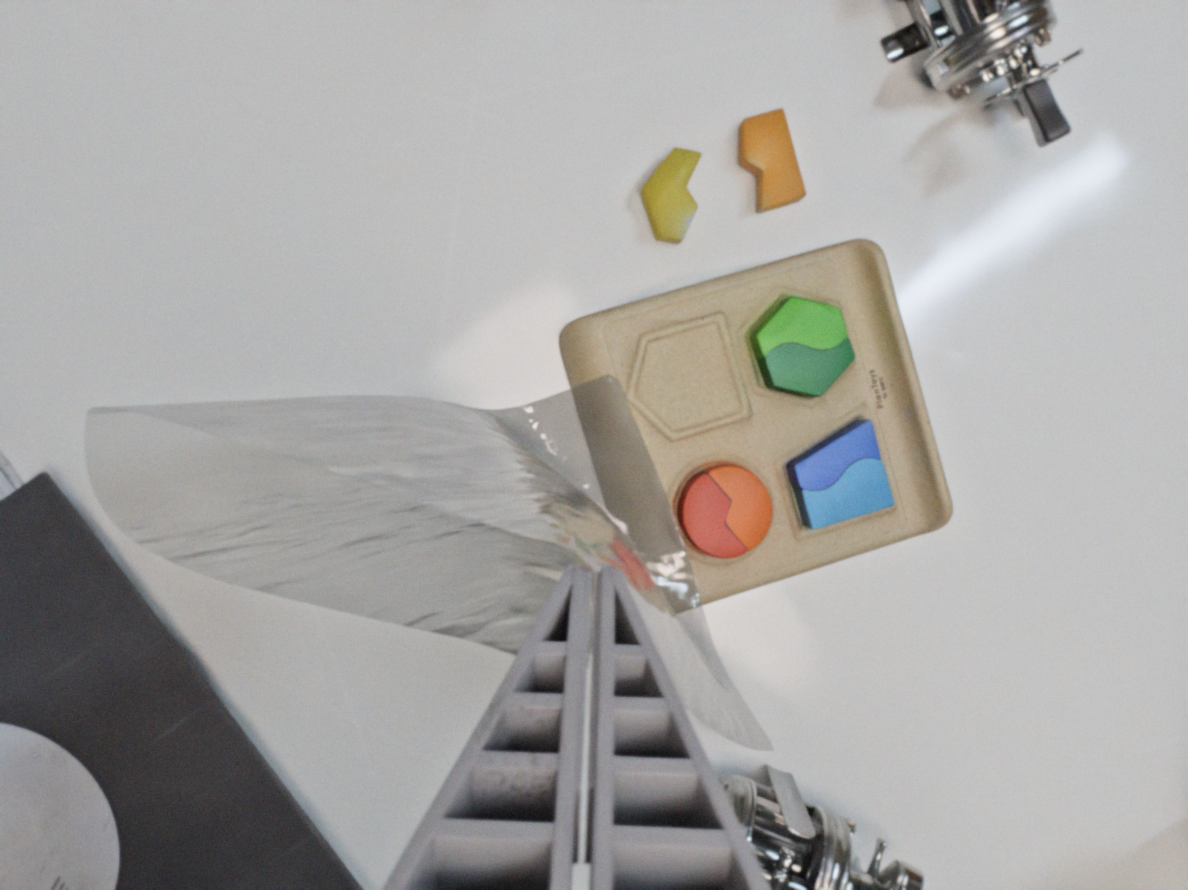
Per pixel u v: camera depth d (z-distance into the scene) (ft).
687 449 1.670
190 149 1.659
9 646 1.592
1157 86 1.750
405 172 1.681
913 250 1.738
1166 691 1.799
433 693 1.722
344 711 1.714
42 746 1.581
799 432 1.695
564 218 1.700
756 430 1.685
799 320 1.638
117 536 1.679
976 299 1.748
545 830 0.460
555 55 1.687
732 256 1.720
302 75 1.665
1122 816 1.804
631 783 0.498
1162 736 1.802
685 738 0.514
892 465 1.717
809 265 1.688
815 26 1.711
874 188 1.729
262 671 1.703
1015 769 1.789
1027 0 1.506
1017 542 1.771
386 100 1.674
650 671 0.563
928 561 1.763
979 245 1.744
